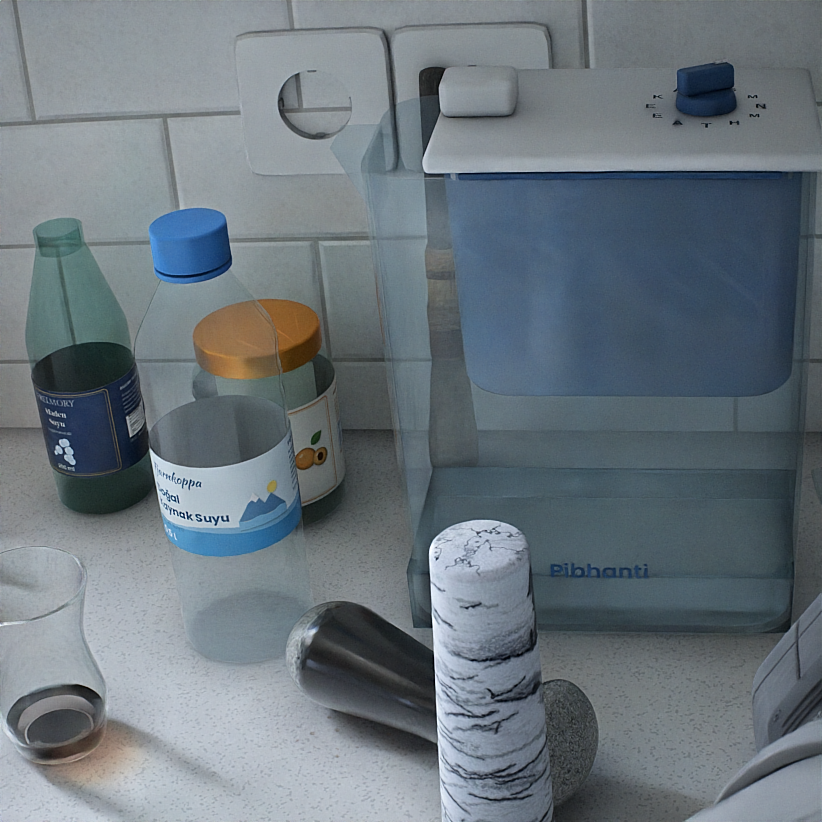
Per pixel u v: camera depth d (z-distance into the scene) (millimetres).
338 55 880
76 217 958
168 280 736
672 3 847
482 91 723
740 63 857
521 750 599
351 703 752
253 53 886
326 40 877
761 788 321
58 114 926
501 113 727
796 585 838
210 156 927
